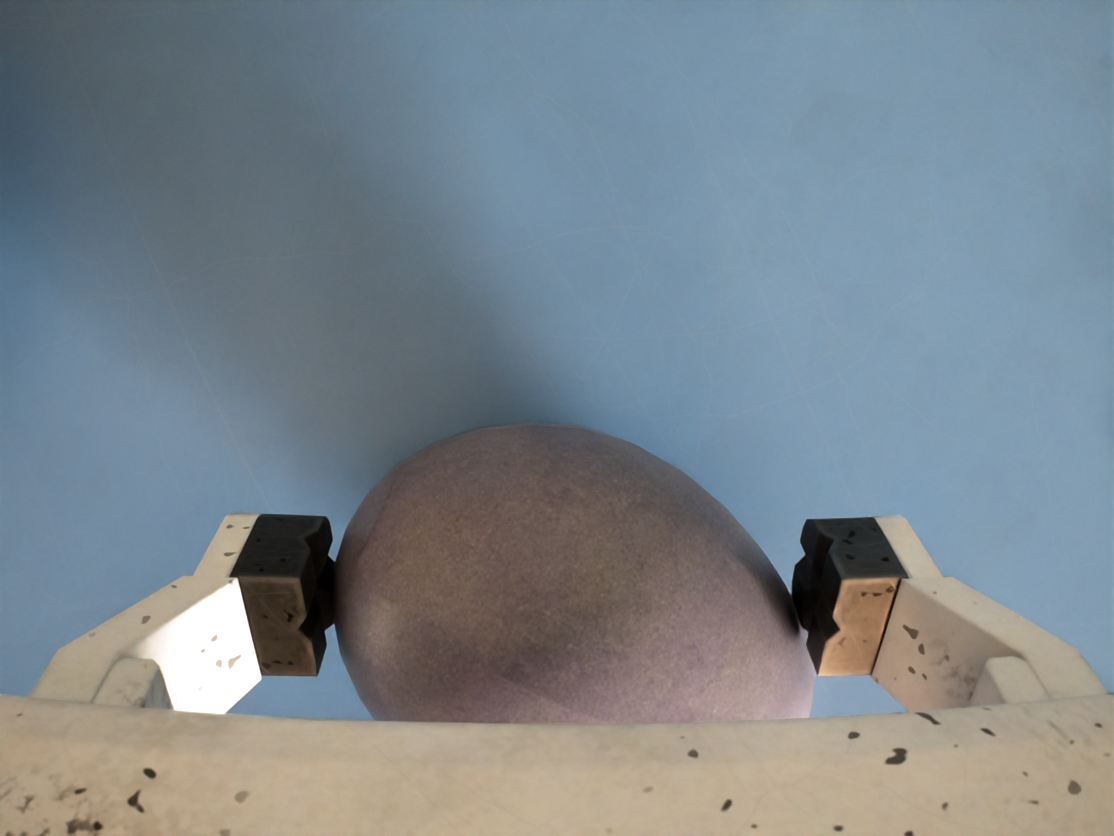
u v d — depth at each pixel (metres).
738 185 0.153
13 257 0.151
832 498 0.158
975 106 0.153
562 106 0.151
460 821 0.063
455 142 0.151
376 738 0.072
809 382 0.156
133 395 0.153
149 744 0.069
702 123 0.152
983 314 0.156
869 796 0.065
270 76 0.150
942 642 0.101
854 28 0.151
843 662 0.113
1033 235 0.155
